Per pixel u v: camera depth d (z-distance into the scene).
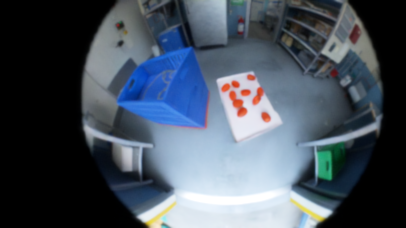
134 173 0.246
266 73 1.215
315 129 0.735
